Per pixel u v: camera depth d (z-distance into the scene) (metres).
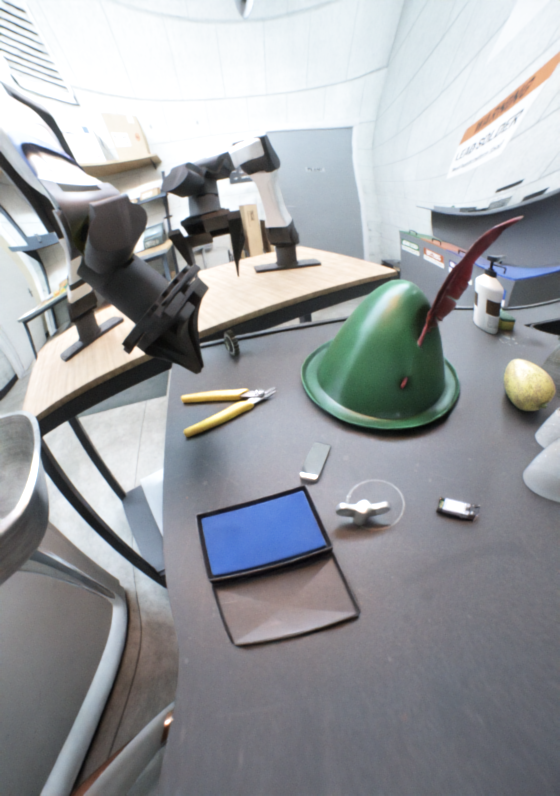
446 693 0.137
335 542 0.248
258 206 2.587
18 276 2.923
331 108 1.951
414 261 1.972
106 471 1.091
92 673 0.620
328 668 0.147
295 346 0.516
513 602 0.163
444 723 0.132
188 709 0.141
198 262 2.854
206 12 1.654
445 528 0.230
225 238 2.753
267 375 0.459
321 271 0.797
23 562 0.194
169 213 2.420
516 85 1.284
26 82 1.684
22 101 0.273
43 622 0.523
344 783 0.124
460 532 0.220
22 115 0.258
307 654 0.158
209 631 0.183
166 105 1.765
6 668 0.480
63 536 0.680
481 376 0.398
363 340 0.357
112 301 0.264
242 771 0.128
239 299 0.679
